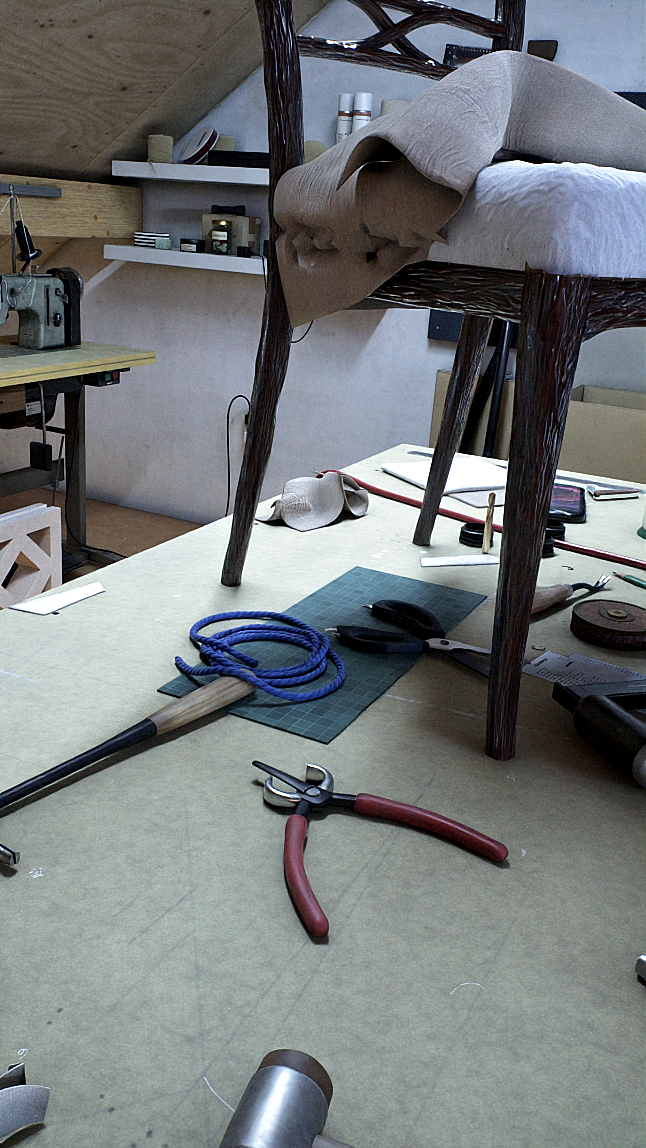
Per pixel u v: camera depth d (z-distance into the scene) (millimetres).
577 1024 593
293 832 731
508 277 795
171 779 814
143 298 4062
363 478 1803
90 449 4397
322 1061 554
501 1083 548
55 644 1045
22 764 820
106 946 627
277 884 696
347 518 1555
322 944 642
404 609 1182
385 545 1439
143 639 1071
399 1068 553
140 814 765
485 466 1900
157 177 3578
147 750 855
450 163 802
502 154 1046
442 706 970
